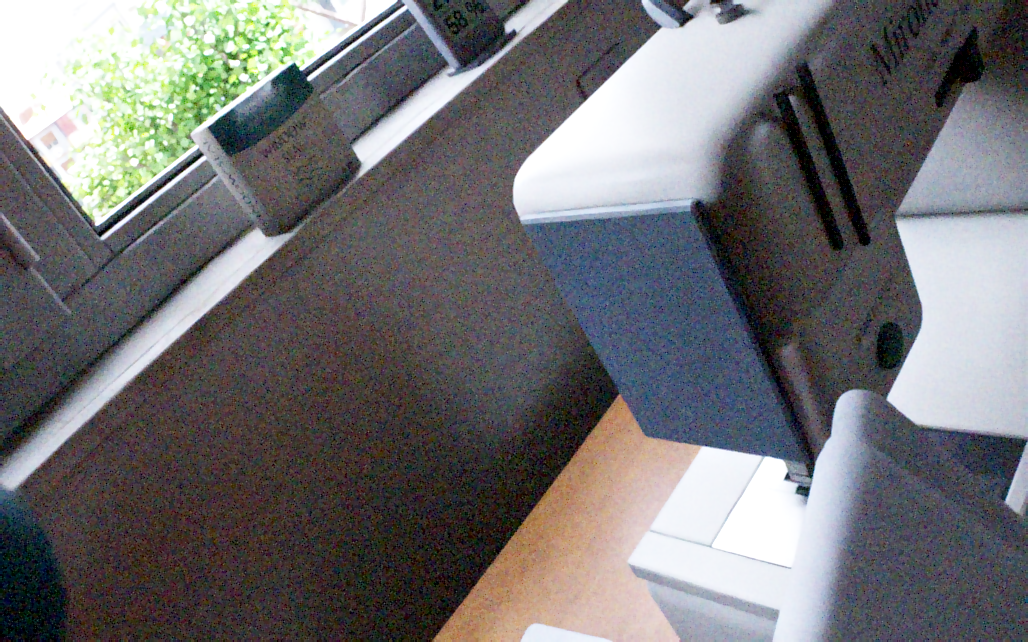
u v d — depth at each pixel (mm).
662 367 313
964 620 223
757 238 255
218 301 603
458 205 778
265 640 666
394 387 739
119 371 593
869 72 292
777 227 256
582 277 306
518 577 580
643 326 303
